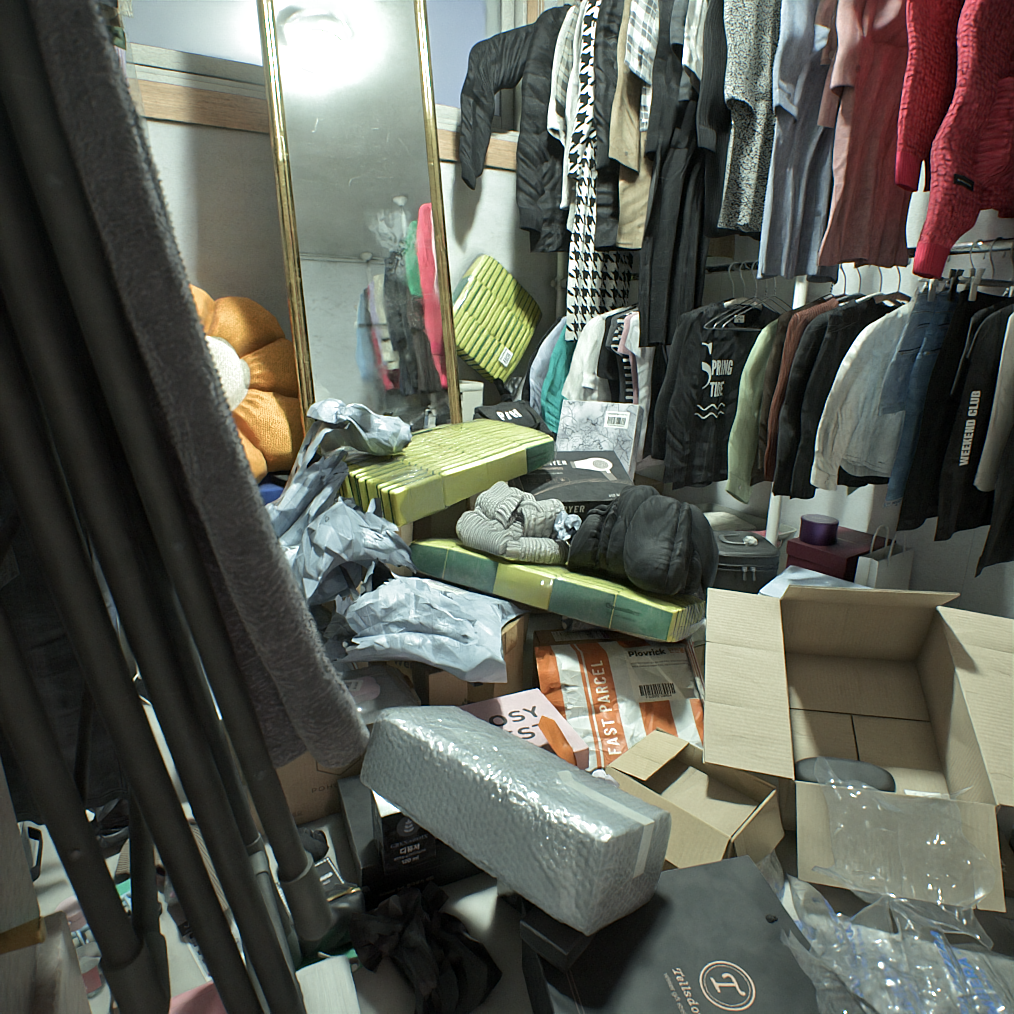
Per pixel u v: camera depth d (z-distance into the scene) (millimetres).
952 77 1135
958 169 1102
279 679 356
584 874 620
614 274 2109
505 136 2323
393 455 1597
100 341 293
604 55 1797
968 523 1234
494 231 2401
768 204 1413
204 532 357
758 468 1584
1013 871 958
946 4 1093
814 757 1097
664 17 1608
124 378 301
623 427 1925
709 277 2271
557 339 2216
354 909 852
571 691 1215
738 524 2159
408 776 789
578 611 1235
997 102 1076
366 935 818
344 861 999
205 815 400
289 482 1536
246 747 375
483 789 716
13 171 286
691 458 1861
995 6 1035
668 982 622
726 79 1512
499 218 2399
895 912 910
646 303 1800
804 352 1410
